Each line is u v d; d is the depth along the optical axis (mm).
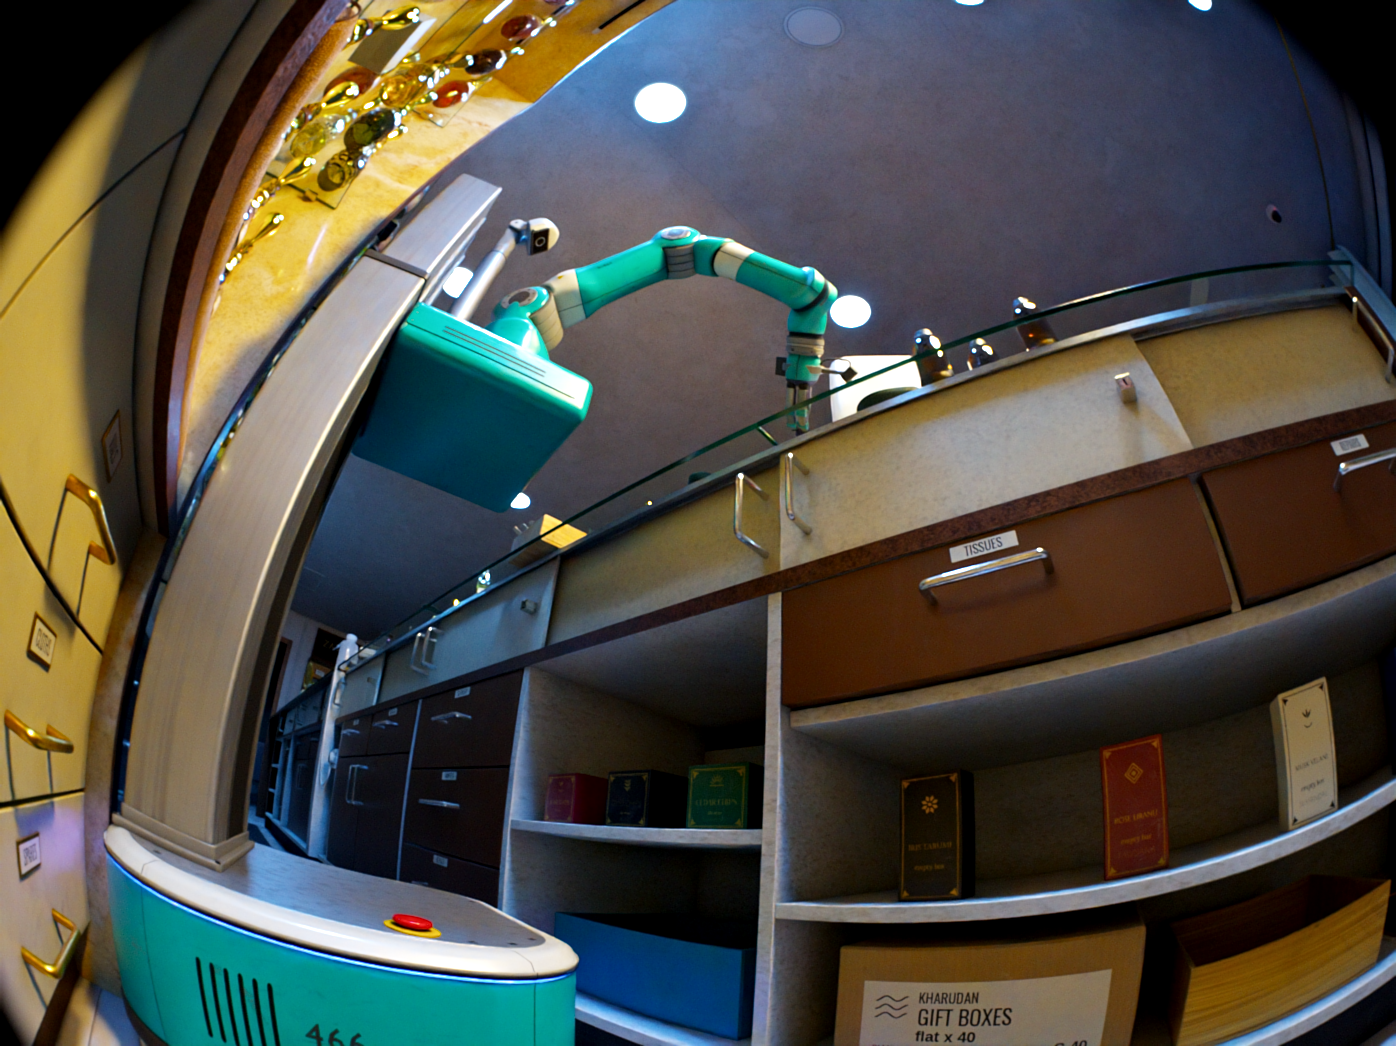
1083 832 707
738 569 742
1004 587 478
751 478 791
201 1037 134
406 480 3467
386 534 4121
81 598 187
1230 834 488
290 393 396
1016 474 513
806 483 693
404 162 651
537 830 775
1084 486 449
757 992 476
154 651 264
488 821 863
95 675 250
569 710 980
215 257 155
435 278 625
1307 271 963
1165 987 362
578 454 3278
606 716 1046
